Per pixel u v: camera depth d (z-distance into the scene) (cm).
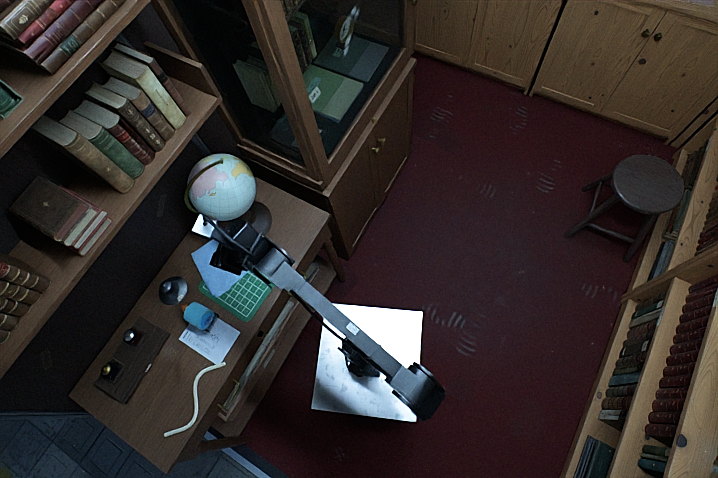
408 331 143.1
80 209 94.7
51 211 94.0
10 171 95.2
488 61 255.1
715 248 148.3
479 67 261.8
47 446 213.0
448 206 240.2
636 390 154.9
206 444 155.5
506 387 201.4
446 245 231.5
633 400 153.6
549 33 218.3
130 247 137.9
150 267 150.8
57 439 213.7
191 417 134.4
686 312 160.3
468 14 233.8
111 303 141.3
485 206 237.9
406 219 239.8
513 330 211.0
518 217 233.4
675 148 239.4
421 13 250.8
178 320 147.1
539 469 187.4
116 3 80.9
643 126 236.0
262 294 147.2
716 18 173.4
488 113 261.2
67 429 215.1
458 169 248.5
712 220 177.6
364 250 235.4
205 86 111.8
